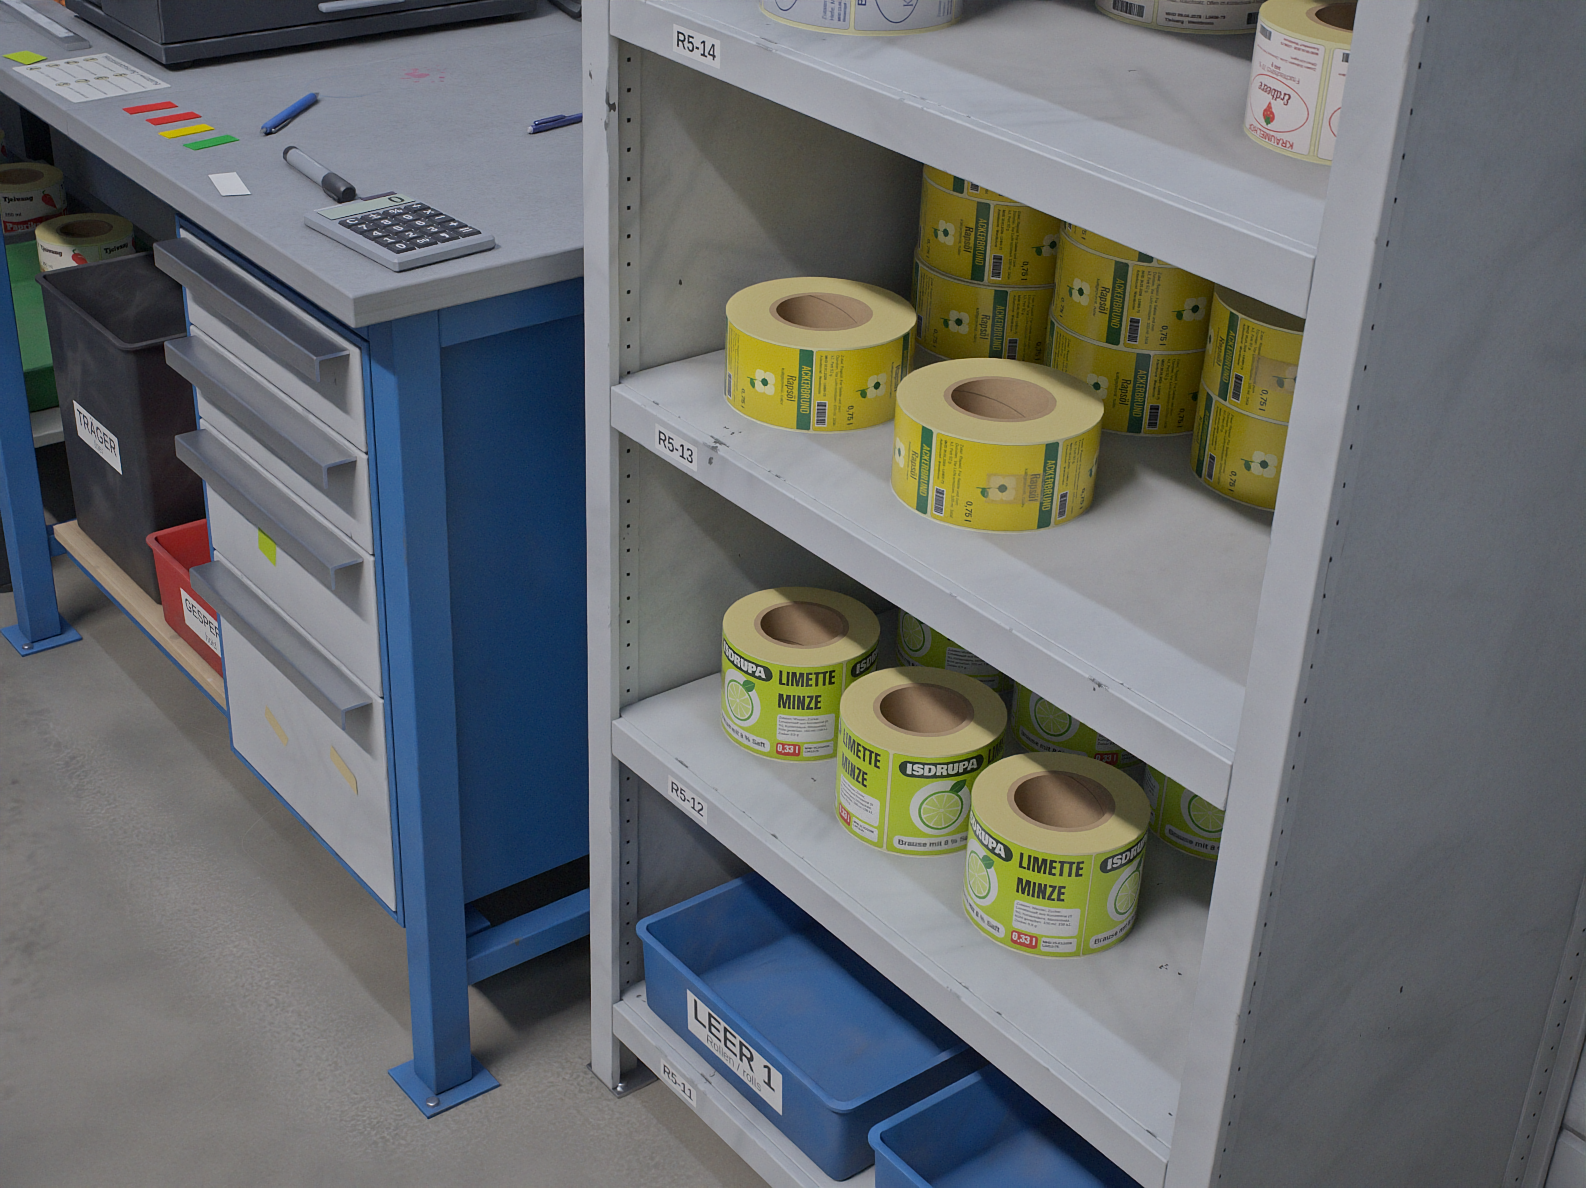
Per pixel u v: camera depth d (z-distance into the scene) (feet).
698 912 7.157
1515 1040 5.854
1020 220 6.102
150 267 9.309
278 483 6.896
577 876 8.431
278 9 7.624
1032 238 6.130
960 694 6.191
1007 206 6.085
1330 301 3.965
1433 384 4.263
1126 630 4.986
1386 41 3.714
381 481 6.281
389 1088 7.349
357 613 6.668
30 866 8.357
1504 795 5.203
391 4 7.888
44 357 10.797
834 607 6.607
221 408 7.102
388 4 7.880
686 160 6.012
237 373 6.840
